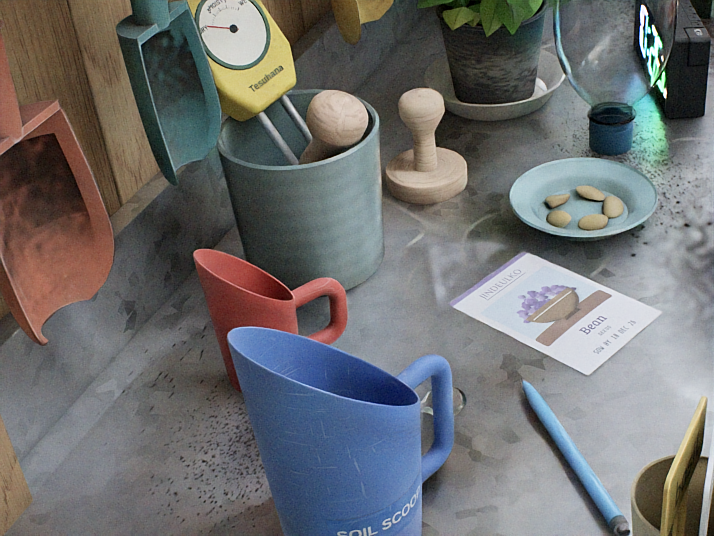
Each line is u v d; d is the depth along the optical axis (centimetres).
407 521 55.0
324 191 71.2
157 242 75.8
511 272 76.4
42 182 59.2
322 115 69.8
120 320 73.3
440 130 93.8
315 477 51.0
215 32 73.0
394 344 71.6
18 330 64.2
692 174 84.4
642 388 66.0
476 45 90.8
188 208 78.7
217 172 81.5
